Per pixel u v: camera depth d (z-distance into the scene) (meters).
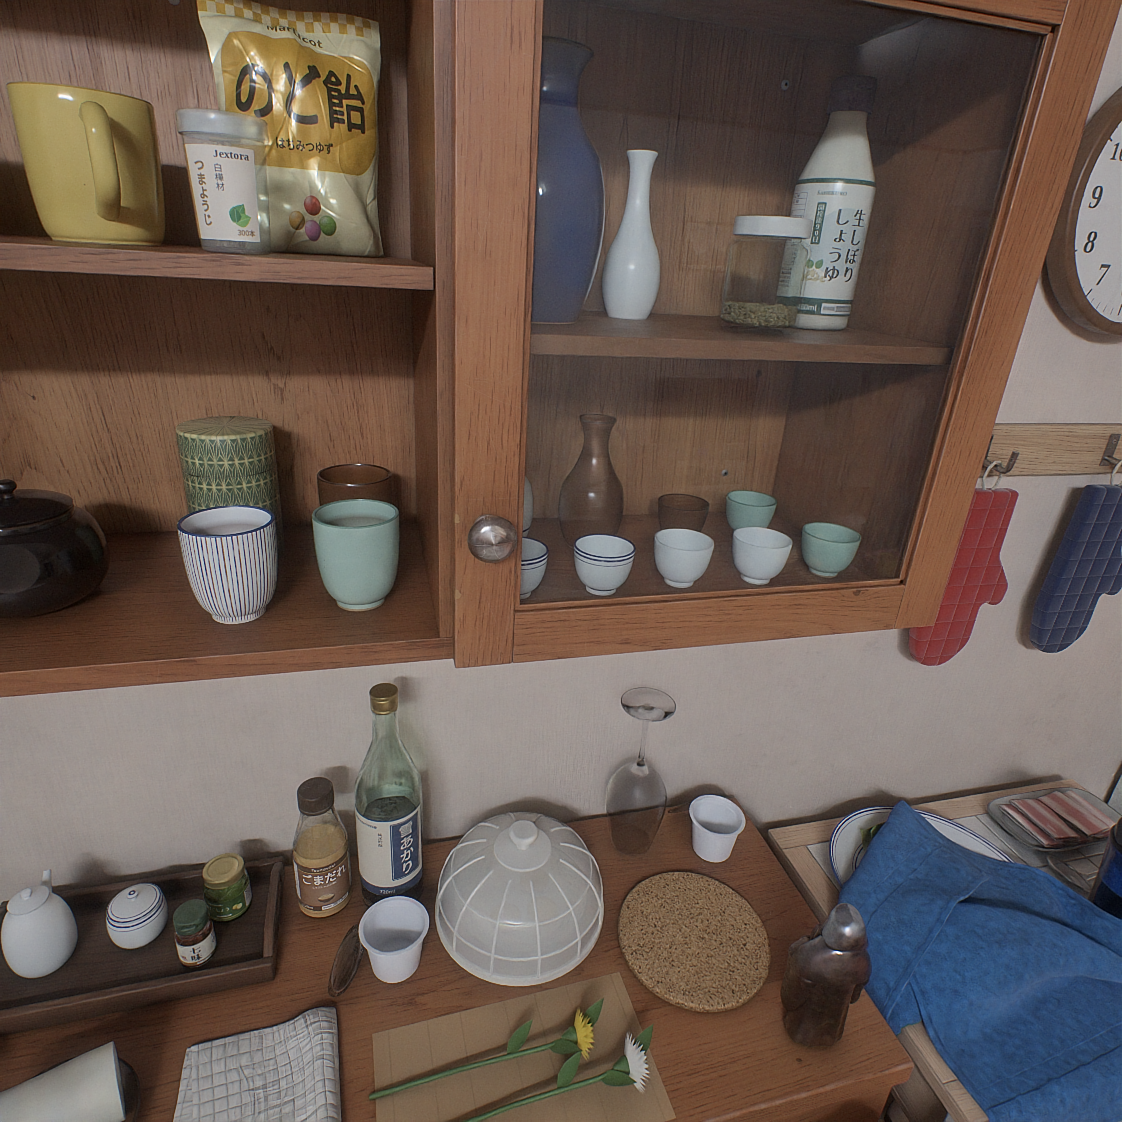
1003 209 0.510
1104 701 1.242
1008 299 0.536
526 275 0.443
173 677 0.504
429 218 0.467
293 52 0.512
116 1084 0.597
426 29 0.429
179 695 0.793
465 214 0.417
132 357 0.641
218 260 0.413
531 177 0.422
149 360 0.646
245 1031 0.707
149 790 0.830
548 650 0.554
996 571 0.966
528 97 0.402
